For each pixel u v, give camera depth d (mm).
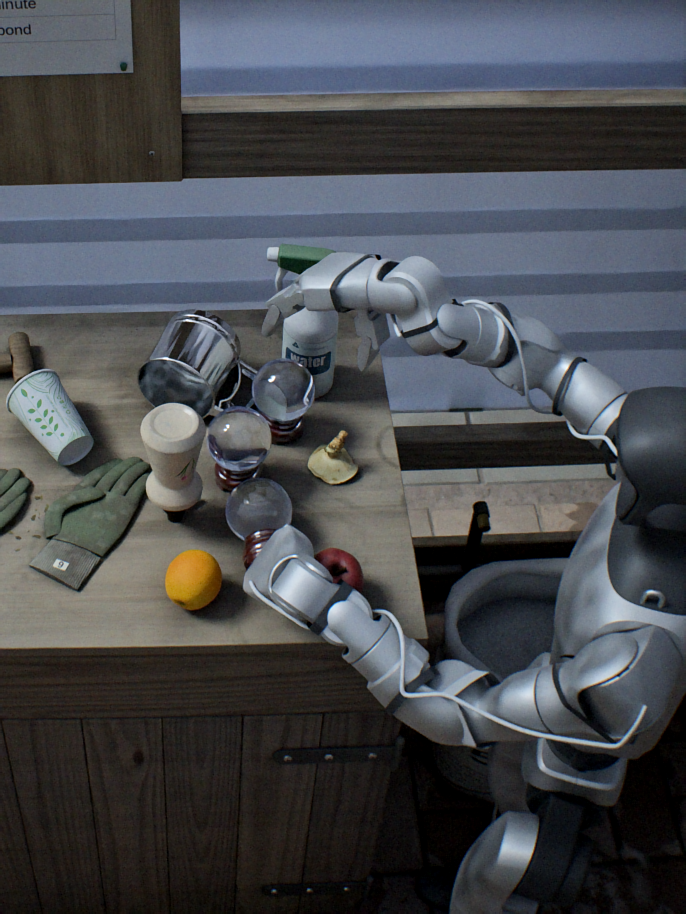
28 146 1851
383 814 2289
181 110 1833
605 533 1352
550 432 2277
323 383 1827
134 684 1628
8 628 1588
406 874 2209
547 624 2253
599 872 2190
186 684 1629
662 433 1190
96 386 1873
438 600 2611
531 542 2524
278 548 1459
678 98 1831
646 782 2307
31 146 1851
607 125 1847
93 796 1818
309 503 1715
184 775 1780
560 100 1832
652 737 1366
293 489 1732
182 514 1697
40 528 1696
